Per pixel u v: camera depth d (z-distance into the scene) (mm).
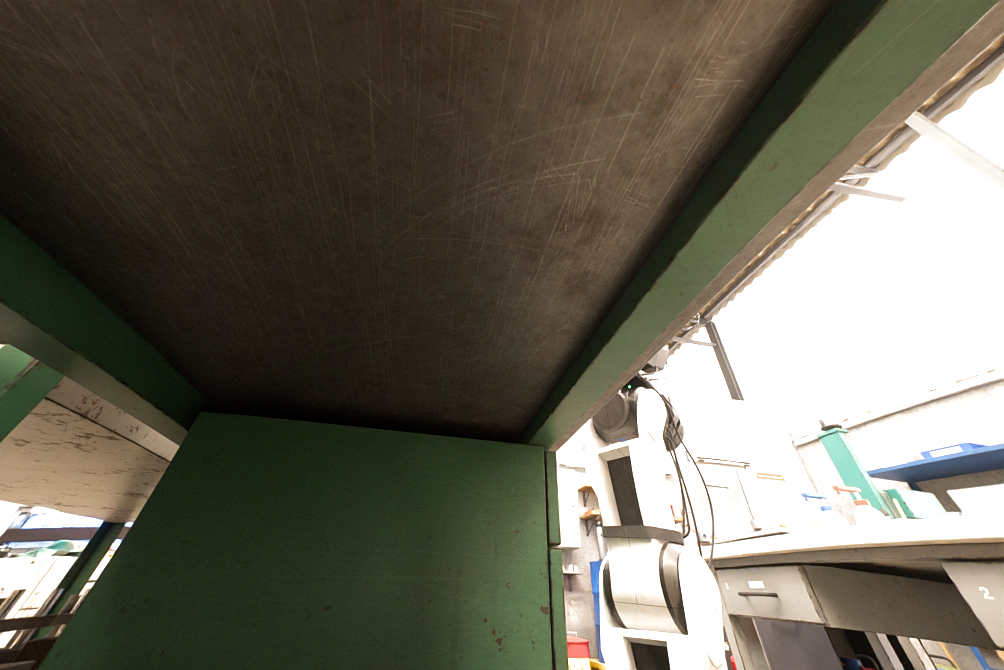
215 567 385
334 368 424
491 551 444
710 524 3528
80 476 719
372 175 229
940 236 3412
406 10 166
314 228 264
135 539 386
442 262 287
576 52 176
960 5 147
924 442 3258
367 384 454
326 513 430
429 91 191
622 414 838
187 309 344
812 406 4170
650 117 198
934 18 150
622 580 691
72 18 178
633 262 281
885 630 1094
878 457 3528
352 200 244
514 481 497
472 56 178
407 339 373
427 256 282
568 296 315
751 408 4456
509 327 352
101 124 213
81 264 302
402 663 373
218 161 226
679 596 626
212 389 476
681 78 183
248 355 406
